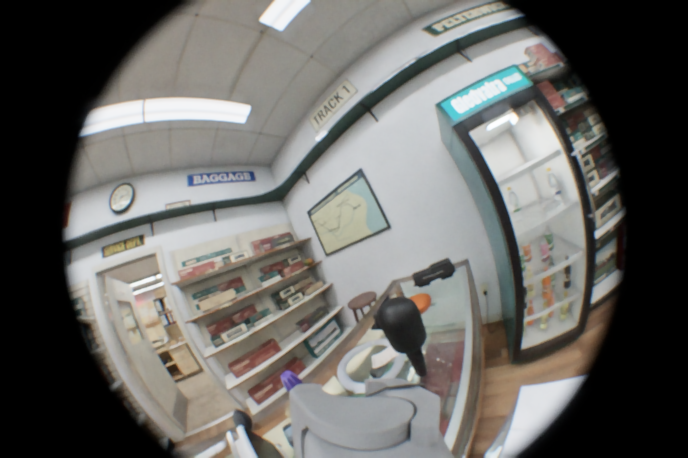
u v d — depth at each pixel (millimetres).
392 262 1505
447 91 795
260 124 1566
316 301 2196
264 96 1203
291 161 2106
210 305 1052
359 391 271
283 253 2127
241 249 1696
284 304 1634
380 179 1392
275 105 1399
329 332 1860
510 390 267
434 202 1148
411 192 1249
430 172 1109
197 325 989
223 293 1194
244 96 1065
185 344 1619
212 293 1199
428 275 677
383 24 647
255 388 963
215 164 1713
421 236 1278
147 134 557
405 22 596
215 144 1412
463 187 976
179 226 1191
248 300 1536
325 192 1834
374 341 464
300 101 1513
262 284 1544
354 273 1837
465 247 1054
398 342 239
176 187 1229
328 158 1695
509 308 574
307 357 1649
